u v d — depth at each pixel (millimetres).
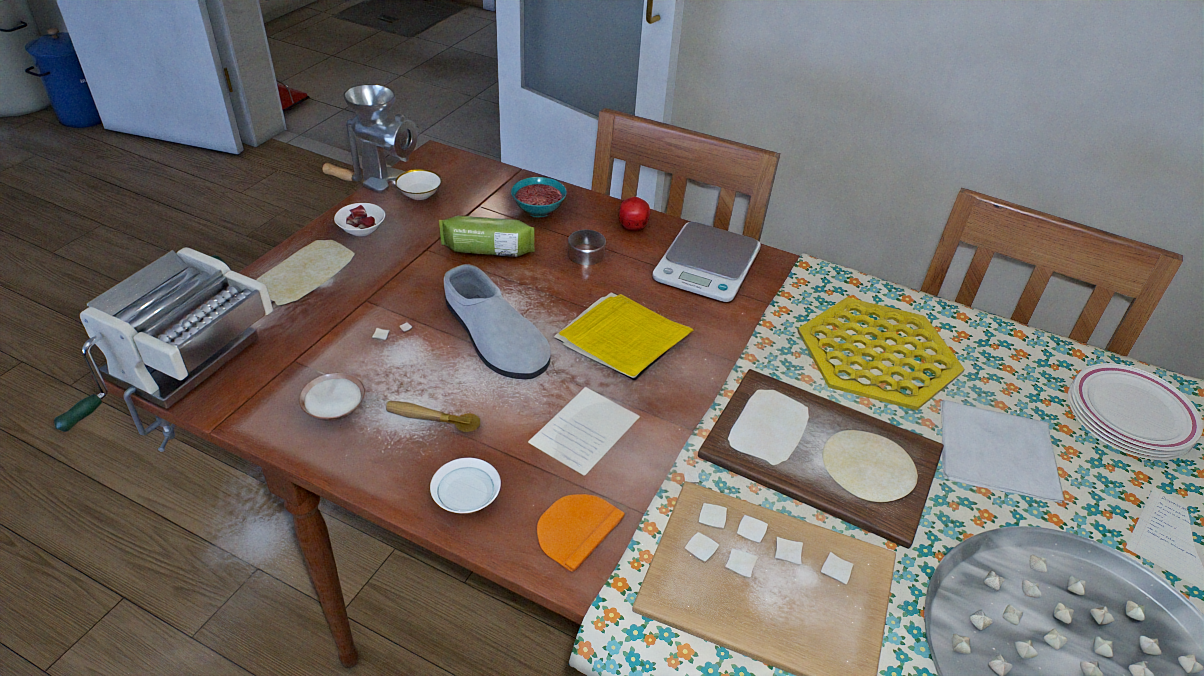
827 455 1241
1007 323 1527
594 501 1181
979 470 1264
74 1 3003
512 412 1304
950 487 1238
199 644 1779
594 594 1074
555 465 1229
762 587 1076
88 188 3044
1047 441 1313
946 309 1547
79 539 1952
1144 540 1182
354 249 1599
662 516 1171
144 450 2159
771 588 1075
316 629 1818
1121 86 1861
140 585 1874
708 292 1537
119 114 3286
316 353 1379
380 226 1660
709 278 1568
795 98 2217
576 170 2477
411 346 1404
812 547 1126
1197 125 1839
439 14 4452
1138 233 2025
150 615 1822
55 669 1721
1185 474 1281
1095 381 1380
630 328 1448
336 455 1221
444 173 1823
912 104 2089
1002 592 1106
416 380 1345
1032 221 1543
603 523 1149
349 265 1560
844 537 1141
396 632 1823
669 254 1611
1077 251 1528
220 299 1268
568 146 2448
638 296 1537
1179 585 1131
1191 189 1918
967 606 1087
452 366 1373
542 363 1353
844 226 2370
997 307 2303
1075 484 1256
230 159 3246
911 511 1179
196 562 1925
